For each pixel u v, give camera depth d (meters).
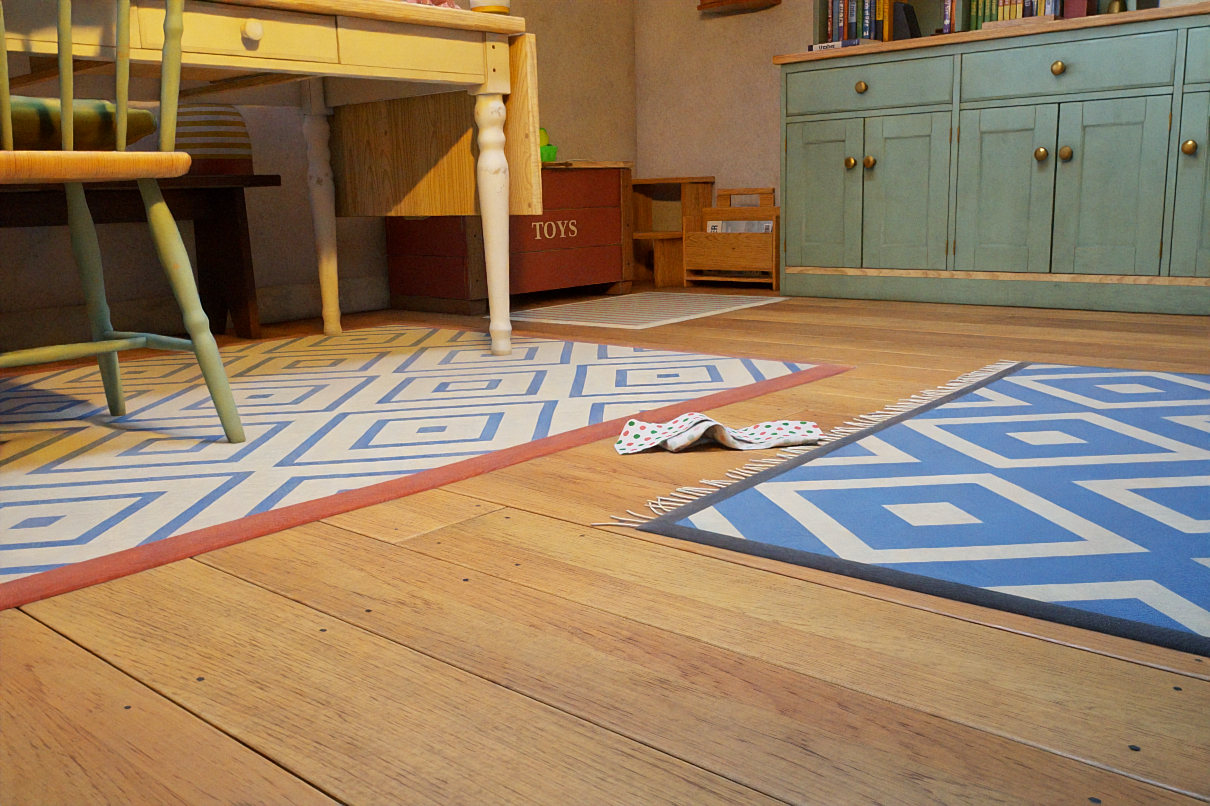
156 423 1.881
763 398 1.963
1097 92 2.961
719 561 1.119
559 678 0.862
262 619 1.002
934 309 3.222
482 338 2.850
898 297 3.454
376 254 3.688
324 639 0.952
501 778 0.717
